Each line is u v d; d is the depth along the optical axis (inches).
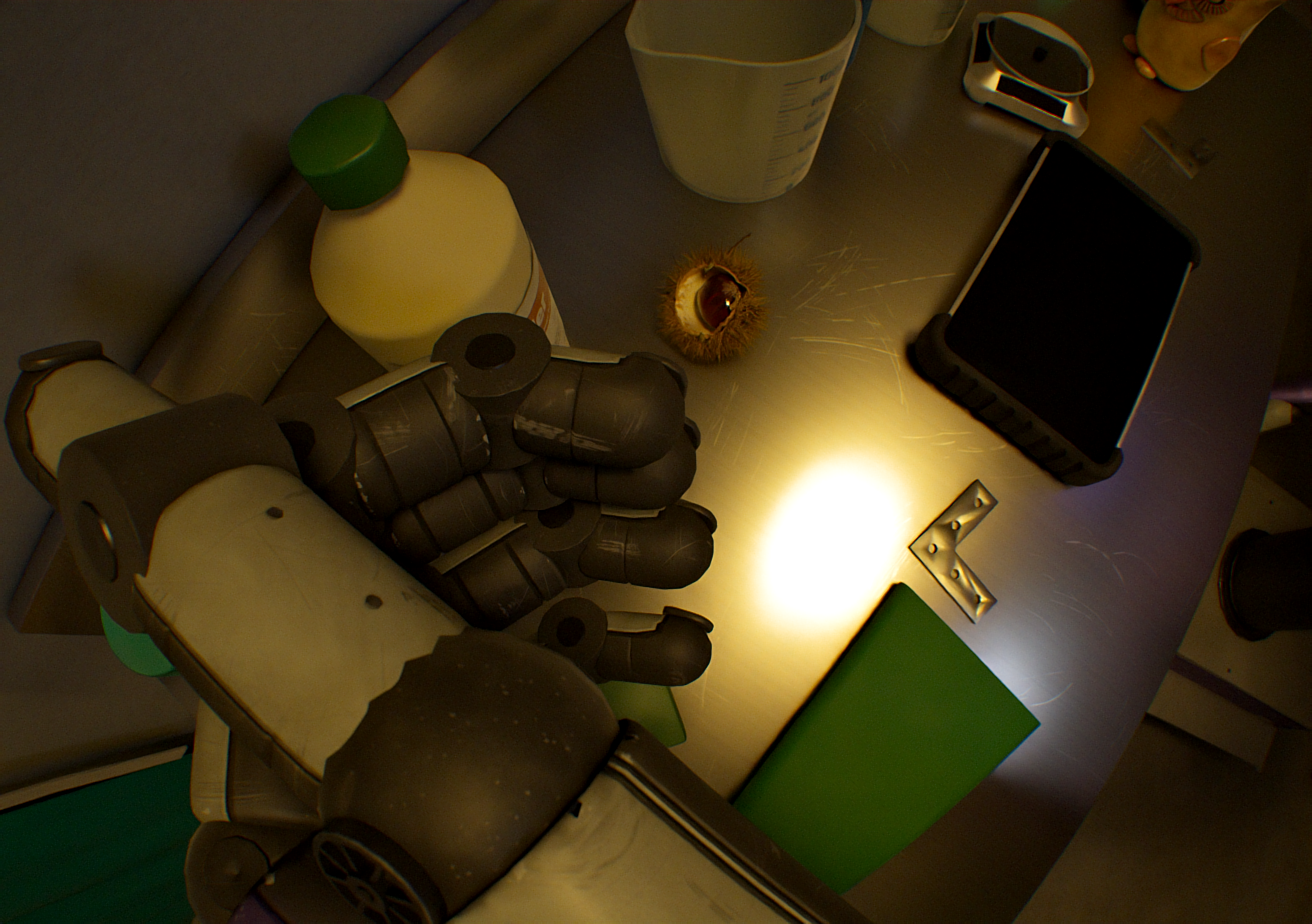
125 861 18.45
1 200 7.58
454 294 9.43
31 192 8.06
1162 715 40.37
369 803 2.56
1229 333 15.69
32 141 7.48
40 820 14.02
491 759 2.64
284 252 13.94
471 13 13.82
